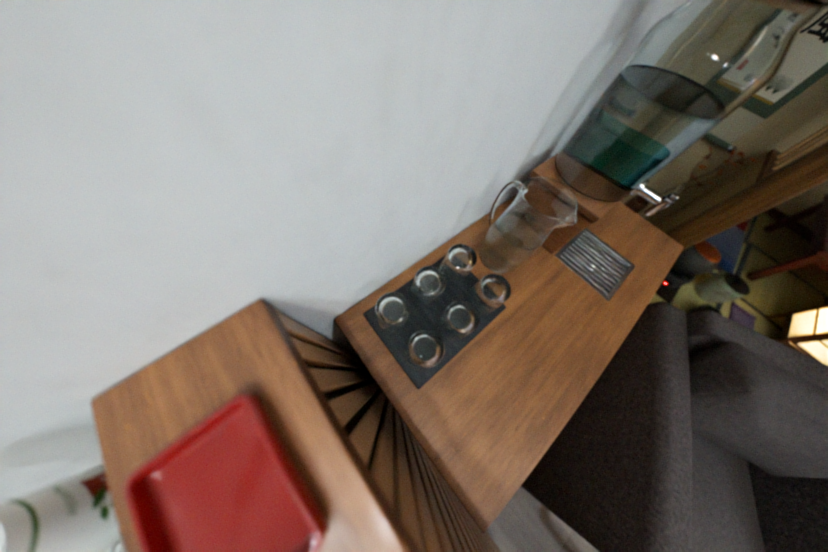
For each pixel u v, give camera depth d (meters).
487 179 0.421
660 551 0.422
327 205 0.211
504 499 0.330
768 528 0.612
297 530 0.158
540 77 0.278
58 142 0.085
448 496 0.561
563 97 0.366
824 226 0.986
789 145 0.714
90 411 0.203
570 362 0.430
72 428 0.203
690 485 0.472
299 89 0.128
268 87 0.118
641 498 0.493
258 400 0.191
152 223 0.129
